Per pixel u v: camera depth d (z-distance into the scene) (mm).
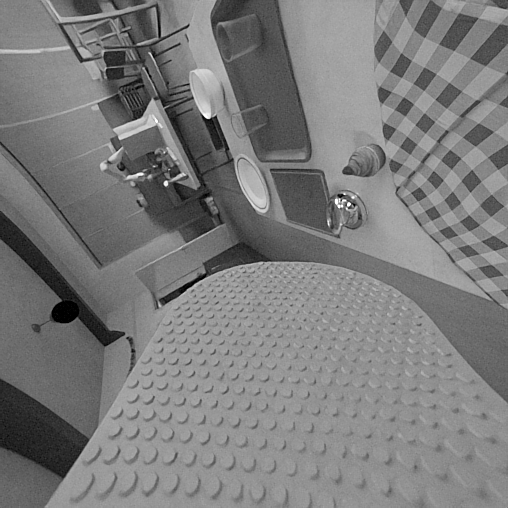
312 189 806
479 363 1638
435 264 568
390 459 56
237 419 64
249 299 108
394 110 464
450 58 382
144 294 5772
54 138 4458
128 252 5470
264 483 53
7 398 2206
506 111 367
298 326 91
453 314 1589
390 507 51
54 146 4487
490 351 1528
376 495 52
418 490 53
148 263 5658
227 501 51
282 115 751
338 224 663
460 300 1495
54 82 4287
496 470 57
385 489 52
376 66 445
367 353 81
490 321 1419
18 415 2270
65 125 4464
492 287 489
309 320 95
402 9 404
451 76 387
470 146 406
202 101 1059
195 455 57
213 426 63
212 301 106
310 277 120
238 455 57
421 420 63
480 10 357
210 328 93
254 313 100
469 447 59
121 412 67
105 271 5361
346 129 586
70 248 4988
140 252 5523
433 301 1671
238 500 51
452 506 52
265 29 639
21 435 2332
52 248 4870
